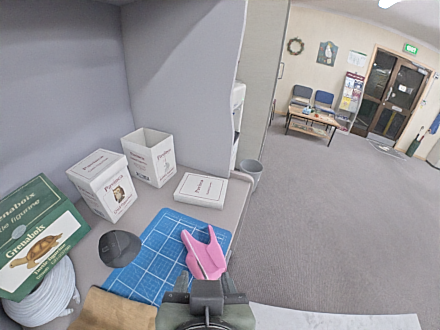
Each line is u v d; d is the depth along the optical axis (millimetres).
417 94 2261
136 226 384
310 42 2728
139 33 379
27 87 213
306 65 3032
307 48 2822
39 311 139
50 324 155
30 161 259
